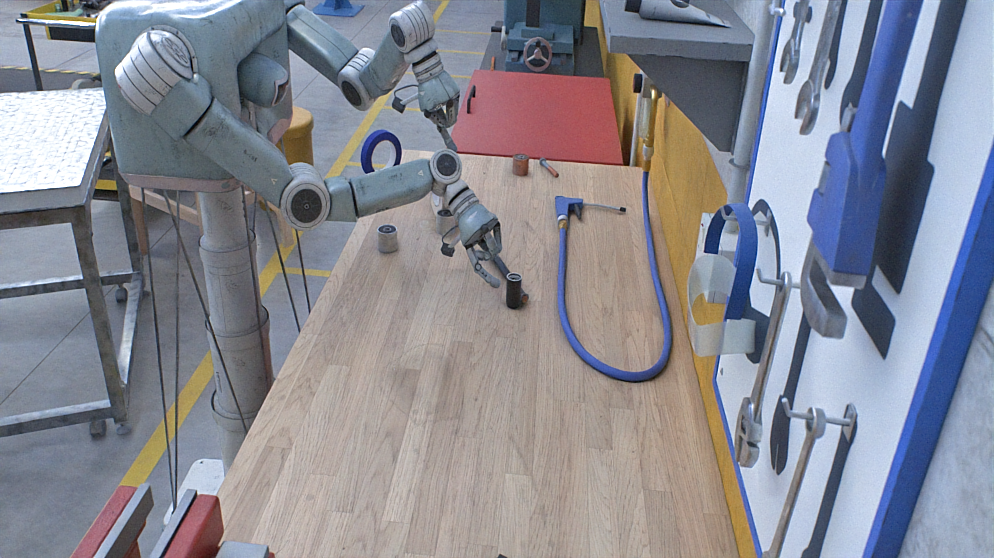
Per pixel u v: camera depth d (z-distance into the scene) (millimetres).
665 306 1500
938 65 540
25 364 2849
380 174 1467
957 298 496
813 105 676
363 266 1619
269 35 1552
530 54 3139
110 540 805
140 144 1391
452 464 1137
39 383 2760
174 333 3051
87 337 3006
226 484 1087
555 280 1600
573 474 1128
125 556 851
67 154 2362
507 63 3174
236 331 1733
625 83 2939
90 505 2294
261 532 1017
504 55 3490
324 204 1410
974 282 491
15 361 2861
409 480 1106
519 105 2578
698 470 1145
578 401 1270
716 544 1028
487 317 1473
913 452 548
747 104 1040
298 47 1712
